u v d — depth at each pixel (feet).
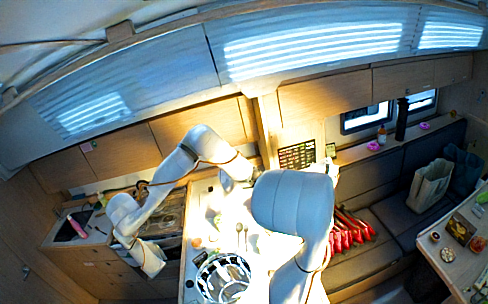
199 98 3.082
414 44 2.692
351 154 4.837
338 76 3.509
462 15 2.128
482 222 2.202
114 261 4.058
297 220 0.750
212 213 4.116
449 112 5.178
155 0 1.385
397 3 2.121
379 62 3.491
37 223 4.015
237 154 1.918
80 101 2.621
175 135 4.426
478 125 3.963
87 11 1.022
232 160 1.850
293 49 2.639
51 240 4.028
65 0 0.723
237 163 1.941
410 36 2.574
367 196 4.762
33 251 3.522
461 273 1.770
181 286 2.690
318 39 2.569
